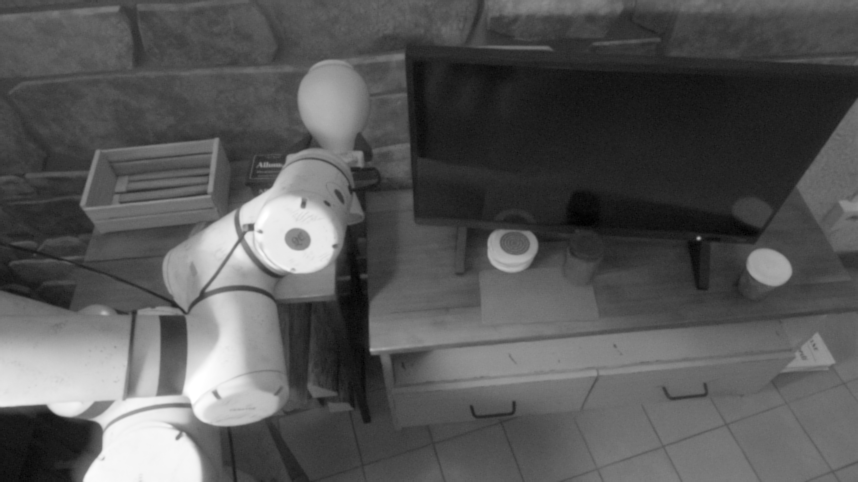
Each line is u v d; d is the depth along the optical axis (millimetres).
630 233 1272
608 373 1441
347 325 1722
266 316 671
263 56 1144
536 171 1146
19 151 1273
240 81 1187
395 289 1289
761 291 1224
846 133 1461
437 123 1068
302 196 655
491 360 1450
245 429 1089
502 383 1428
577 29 1163
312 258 683
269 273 707
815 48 1242
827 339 1828
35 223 1469
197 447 792
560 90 987
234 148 1332
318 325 1615
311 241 672
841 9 1169
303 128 1299
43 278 1649
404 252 1347
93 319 591
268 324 666
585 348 1467
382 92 1255
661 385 1529
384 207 1424
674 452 1632
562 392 1503
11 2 1014
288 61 1173
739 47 1222
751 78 937
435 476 1601
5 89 1162
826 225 1781
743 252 1339
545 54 951
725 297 1270
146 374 591
